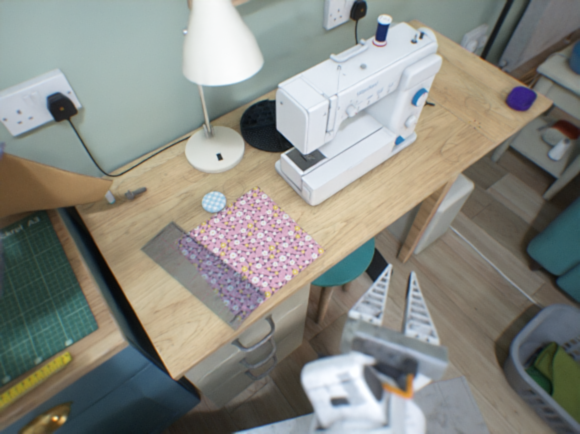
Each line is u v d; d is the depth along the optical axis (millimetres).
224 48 516
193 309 827
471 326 1545
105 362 700
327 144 958
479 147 1070
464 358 1480
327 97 769
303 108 747
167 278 866
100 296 697
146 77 927
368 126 990
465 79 1225
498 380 1437
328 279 1173
